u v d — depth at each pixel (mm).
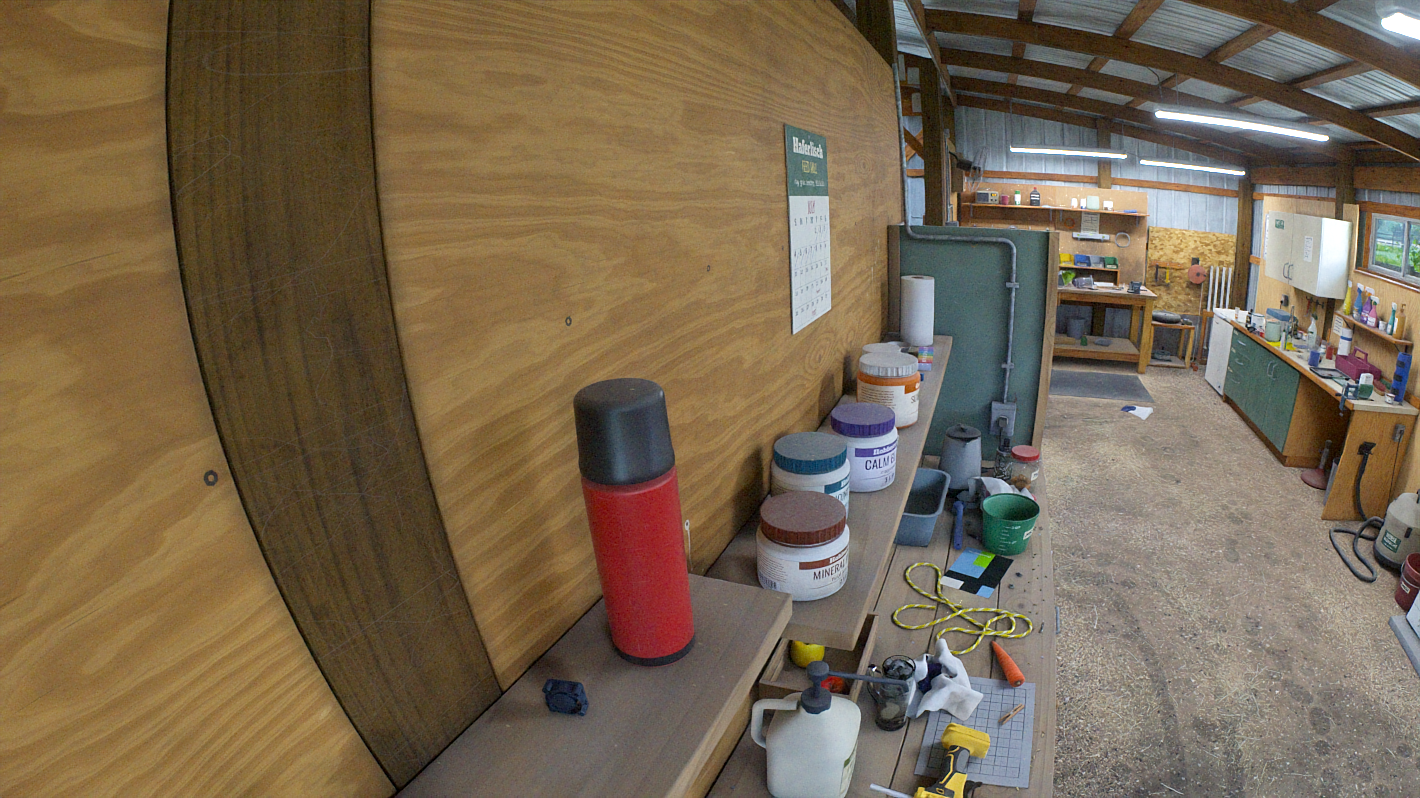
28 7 110
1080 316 6557
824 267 1312
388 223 355
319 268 311
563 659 522
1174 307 5976
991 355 2091
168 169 215
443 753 399
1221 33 2091
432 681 403
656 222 670
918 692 1147
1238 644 1979
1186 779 1430
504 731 430
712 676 500
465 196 415
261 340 280
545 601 536
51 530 162
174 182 217
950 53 4046
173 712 210
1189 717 1696
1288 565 2380
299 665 297
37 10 115
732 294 880
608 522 462
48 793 120
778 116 1002
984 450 2207
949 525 1806
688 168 726
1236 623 2108
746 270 921
